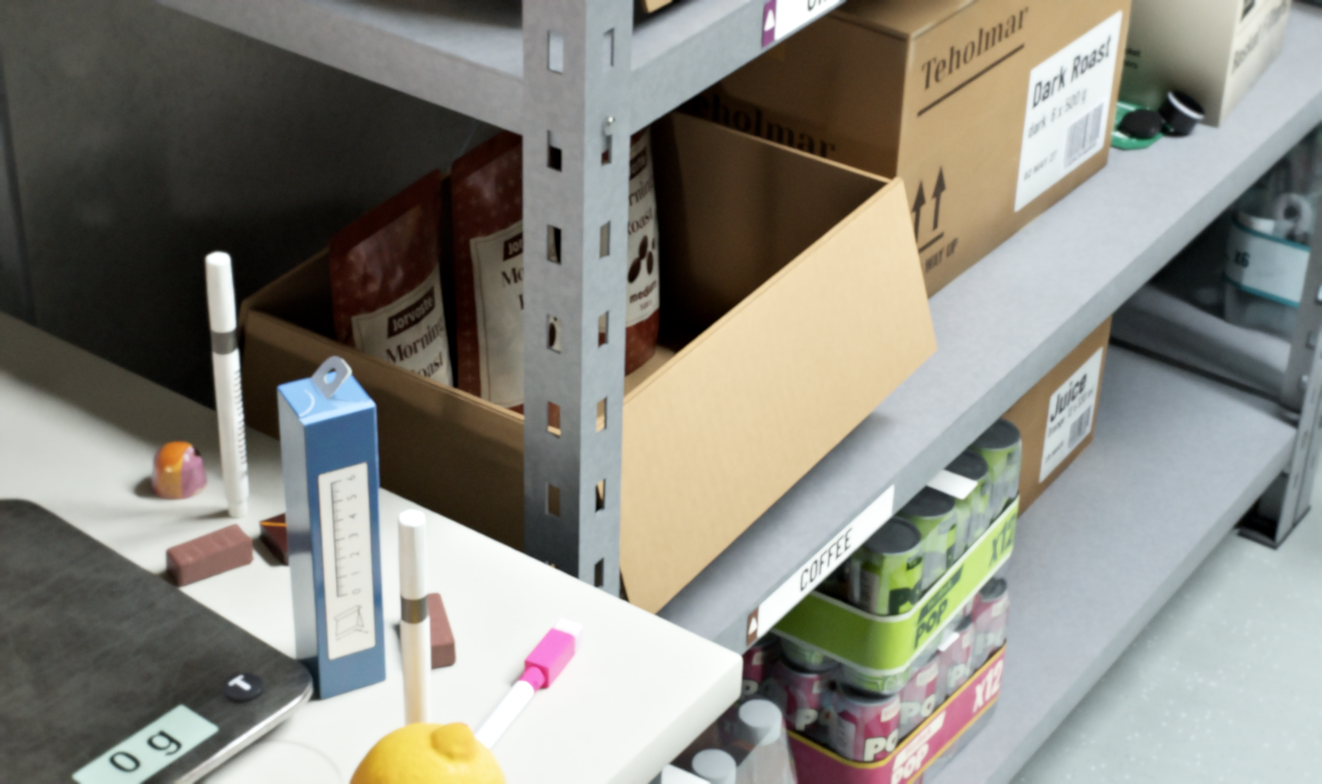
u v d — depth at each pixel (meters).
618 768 1.061
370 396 1.386
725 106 1.723
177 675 1.077
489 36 1.180
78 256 1.571
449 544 1.192
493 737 1.064
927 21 1.615
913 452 1.604
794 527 1.532
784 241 1.640
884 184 1.573
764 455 1.453
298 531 1.060
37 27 1.474
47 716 1.053
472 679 1.108
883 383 1.558
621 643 1.132
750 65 1.693
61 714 1.054
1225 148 1.974
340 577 1.062
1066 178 1.886
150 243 1.623
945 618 1.850
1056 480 2.298
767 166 1.620
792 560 1.503
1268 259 2.477
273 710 1.059
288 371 1.415
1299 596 2.389
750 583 1.483
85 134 1.539
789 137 1.699
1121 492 2.284
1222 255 2.659
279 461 1.247
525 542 1.285
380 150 1.797
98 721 1.051
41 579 1.132
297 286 1.457
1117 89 1.905
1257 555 2.443
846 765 1.848
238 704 1.062
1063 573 2.178
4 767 1.025
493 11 1.204
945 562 1.813
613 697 1.100
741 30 1.226
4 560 1.143
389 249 1.426
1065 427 2.270
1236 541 2.461
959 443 1.657
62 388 1.298
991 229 1.807
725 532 1.425
